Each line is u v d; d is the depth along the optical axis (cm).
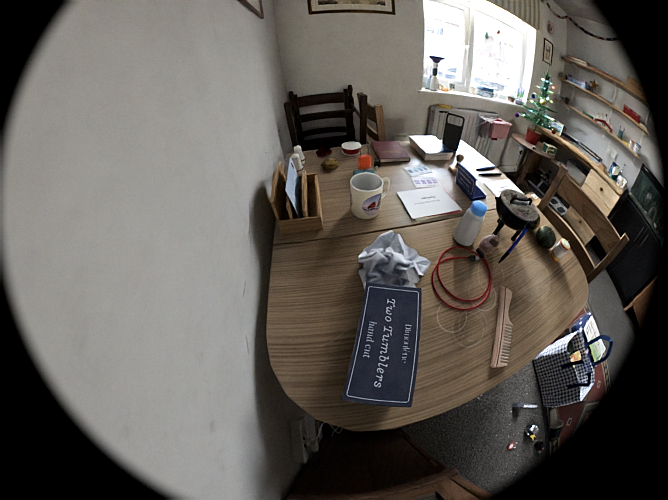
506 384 47.1
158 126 15.5
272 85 77.9
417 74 118.0
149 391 7.0
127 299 9.5
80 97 5.1
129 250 11.1
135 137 12.3
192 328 16.6
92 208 7.7
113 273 8.8
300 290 37.5
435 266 37.7
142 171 13.6
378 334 21.5
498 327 24.1
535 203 107.9
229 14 28.9
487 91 124.5
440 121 133.8
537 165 175.1
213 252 25.5
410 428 46.9
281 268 41.7
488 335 24.3
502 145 161.9
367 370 18.1
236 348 24.3
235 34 34.2
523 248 36.0
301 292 37.1
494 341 22.8
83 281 5.7
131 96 10.8
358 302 34.6
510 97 126.1
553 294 24.2
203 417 10.7
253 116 50.5
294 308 34.6
